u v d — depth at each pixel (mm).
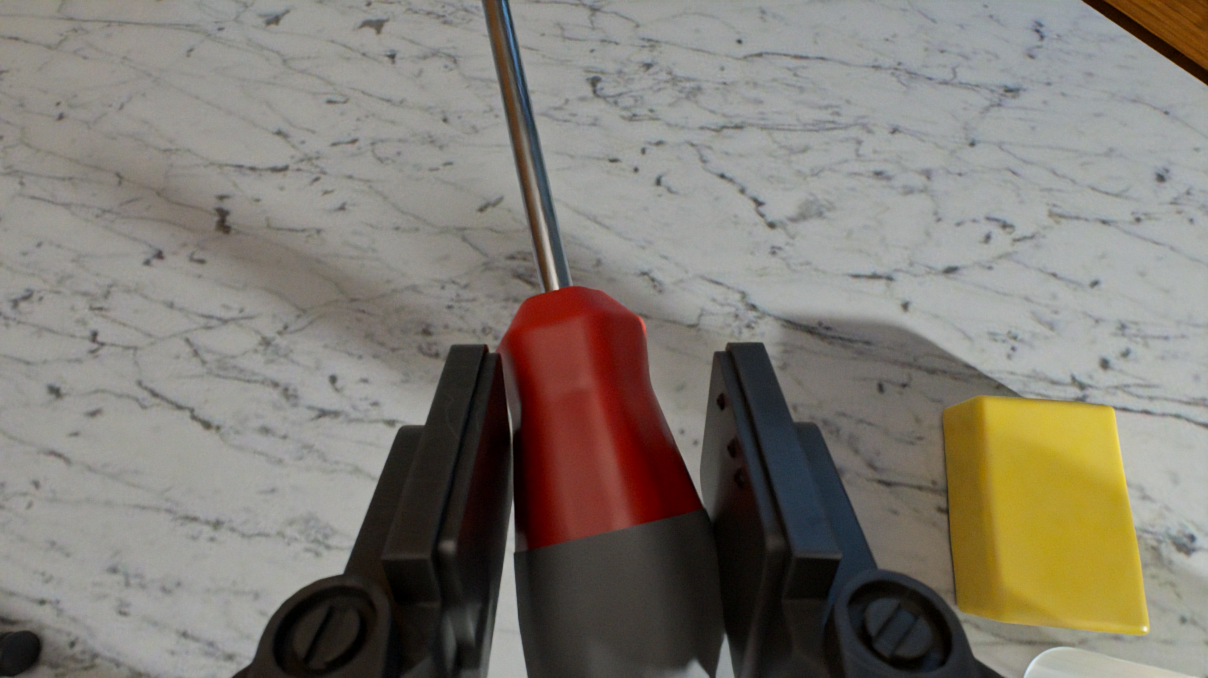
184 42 355
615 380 98
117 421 286
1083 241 301
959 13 346
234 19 359
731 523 84
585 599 85
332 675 56
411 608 67
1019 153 317
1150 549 257
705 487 105
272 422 284
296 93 341
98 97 344
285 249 312
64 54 354
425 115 334
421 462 74
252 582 263
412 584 66
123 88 346
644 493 90
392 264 307
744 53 341
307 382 290
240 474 277
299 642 59
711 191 315
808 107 329
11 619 261
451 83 340
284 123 335
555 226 115
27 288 309
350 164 326
